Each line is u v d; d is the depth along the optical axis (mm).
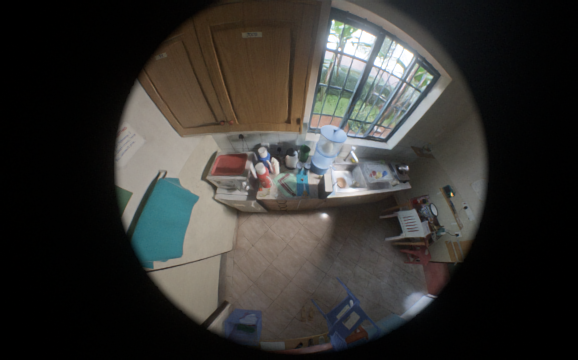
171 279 331
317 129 1131
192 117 452
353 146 1225
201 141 772
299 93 447
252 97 439
